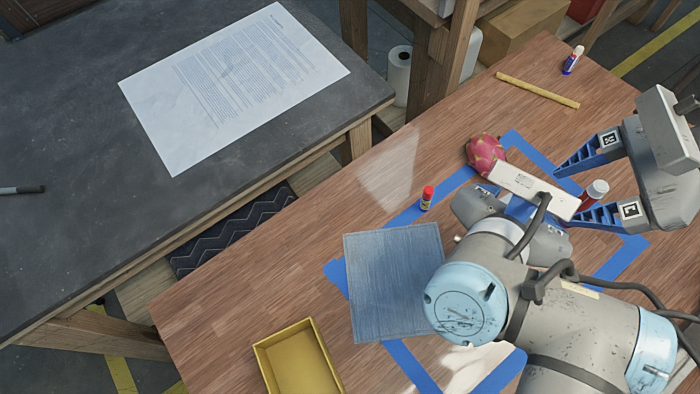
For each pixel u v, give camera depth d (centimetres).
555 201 38.2
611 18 177.9
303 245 79.0
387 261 76.3
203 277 77.1
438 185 83.4
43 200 80.5
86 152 85.6
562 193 37.9
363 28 134.1
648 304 69.8
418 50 105.4
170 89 92.6
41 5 223.6
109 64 97.9
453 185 83.2
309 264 77.1
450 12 83.7
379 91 88.4
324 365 68.1
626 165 82.9
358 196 83.3
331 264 76.8
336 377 61.1
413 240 77.9
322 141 85.1
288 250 78.7
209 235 126.5
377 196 83.1
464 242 34.5
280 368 68.3
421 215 80.5
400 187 83.7
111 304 150.7
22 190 80.3
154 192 79.8
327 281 75.3
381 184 84.3
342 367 68.2
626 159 83.6
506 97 93.1
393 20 214.4
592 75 94.7
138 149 85.1
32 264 74.0
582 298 27.3
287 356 69.1
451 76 98.7
